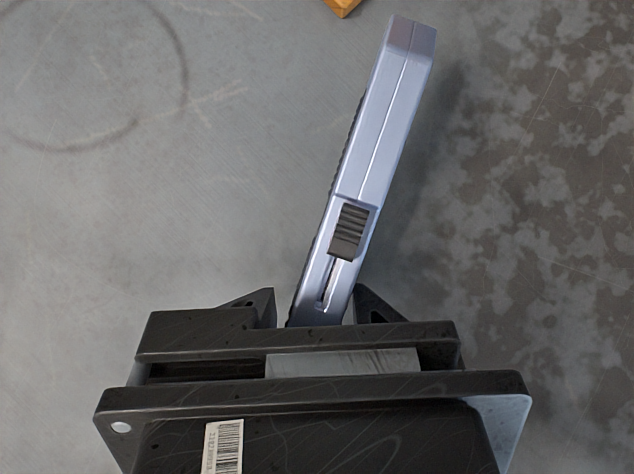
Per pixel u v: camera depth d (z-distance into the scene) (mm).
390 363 124
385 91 159
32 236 229
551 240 238
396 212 236
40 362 227
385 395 113
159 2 236
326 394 114
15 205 230
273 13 238
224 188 234
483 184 238
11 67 232
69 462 226
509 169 239
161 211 232
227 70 236
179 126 234
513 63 242
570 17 244
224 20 237
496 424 119
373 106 160
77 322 228
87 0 235
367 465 104
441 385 115
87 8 235
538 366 236
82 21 235
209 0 237
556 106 241
